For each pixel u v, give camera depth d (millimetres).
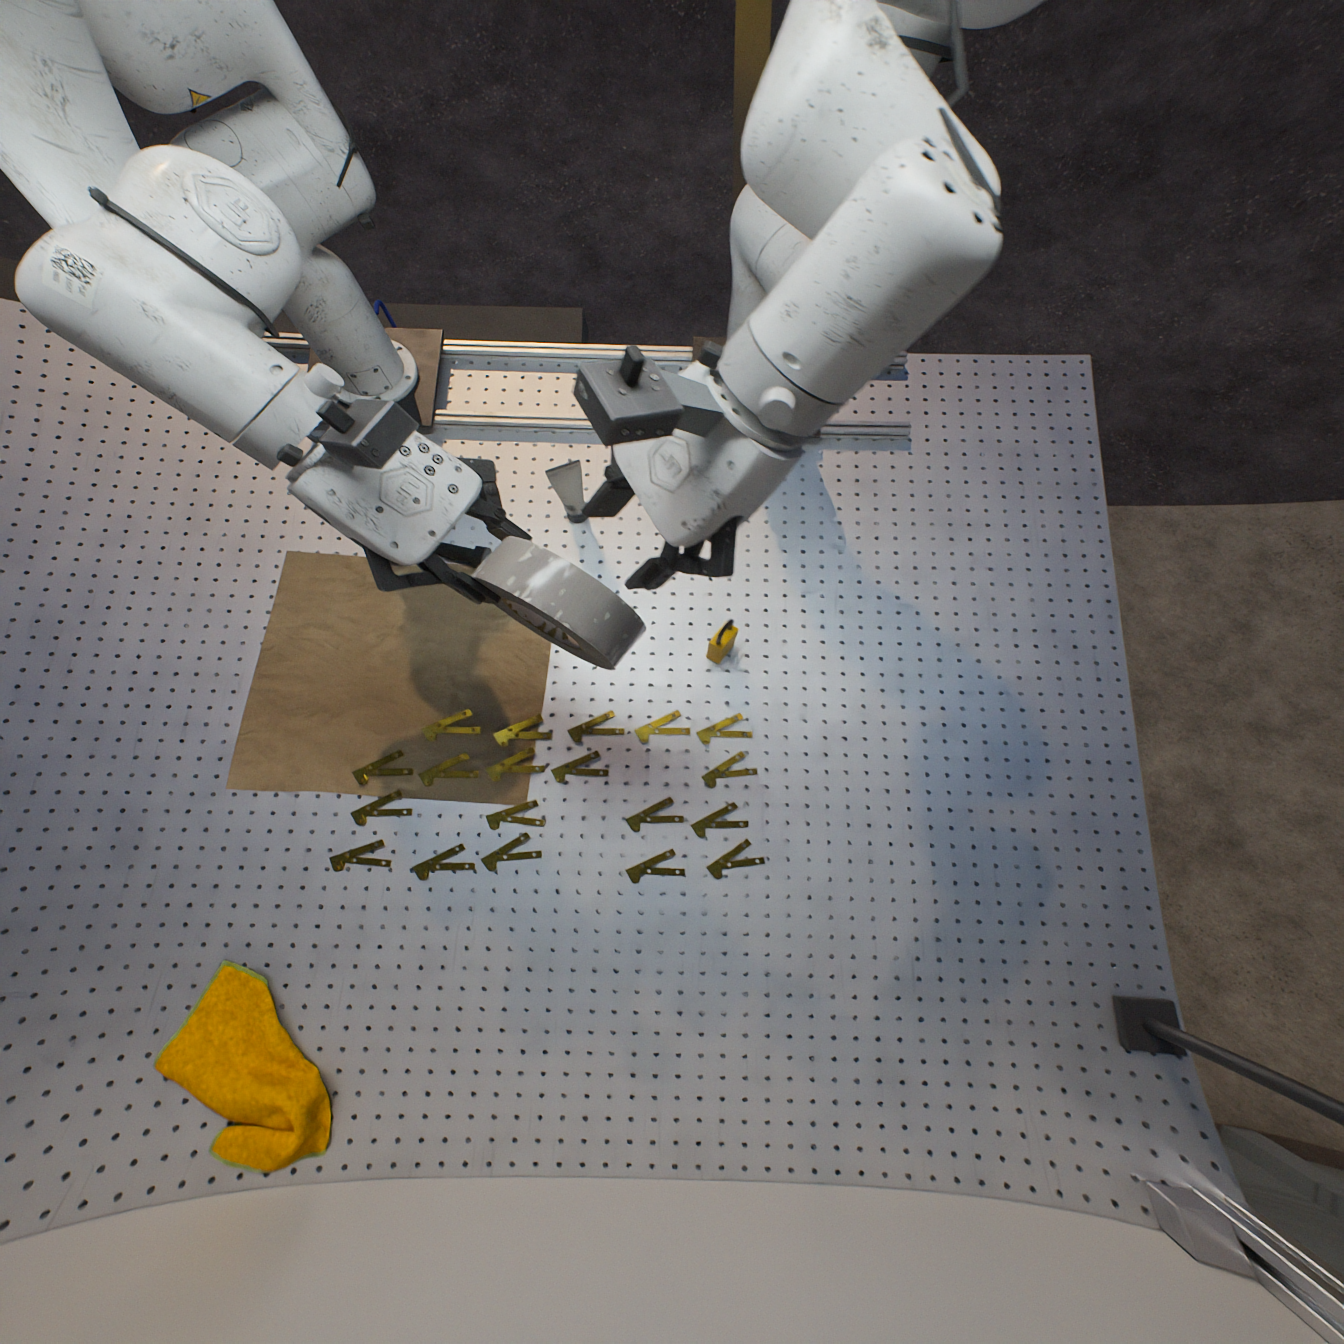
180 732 944
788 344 380
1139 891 896
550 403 1070
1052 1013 861
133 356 448
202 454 1046
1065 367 1087
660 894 899
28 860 905
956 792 926
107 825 914
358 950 877
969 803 923
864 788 927
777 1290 649
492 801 921
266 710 951
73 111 520
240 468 1041
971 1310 657
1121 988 868
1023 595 995
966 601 993
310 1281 677
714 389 419
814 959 875
